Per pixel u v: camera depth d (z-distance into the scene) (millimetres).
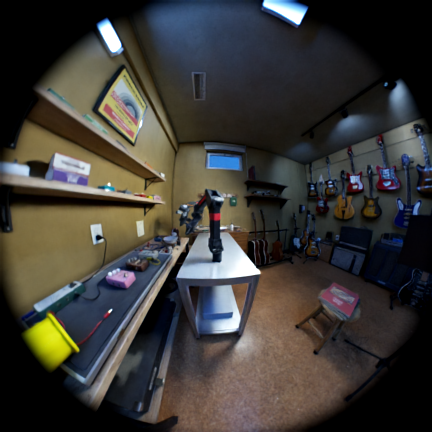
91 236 267
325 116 495
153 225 1016
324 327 311
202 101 695
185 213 925
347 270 786
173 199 1656
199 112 869
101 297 136
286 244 2074
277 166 1836
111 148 257
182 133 1272
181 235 1742
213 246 531
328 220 1447
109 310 114
